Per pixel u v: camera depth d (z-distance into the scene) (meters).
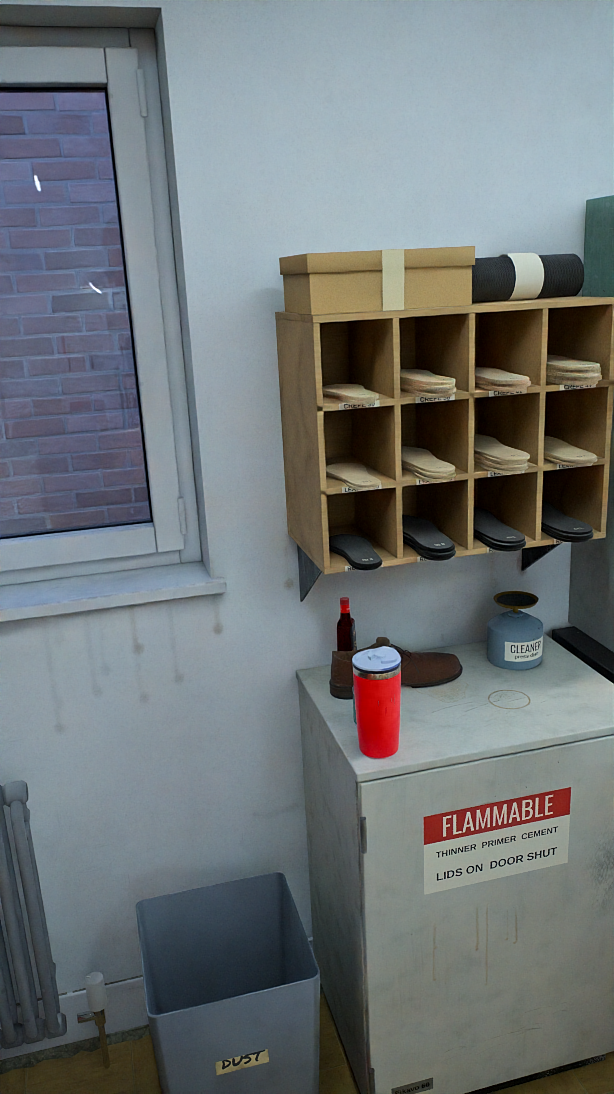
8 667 1.800
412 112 1.695
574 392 1.760
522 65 1.723
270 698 1.973
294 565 1.897
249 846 2.069
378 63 1.654
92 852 1.968
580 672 1.856
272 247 1.699
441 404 1.702
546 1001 1.795
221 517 1.825
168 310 1.802
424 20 1.653
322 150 1.672
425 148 1.720
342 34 1.624
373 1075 1.718
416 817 1.581
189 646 1.888
